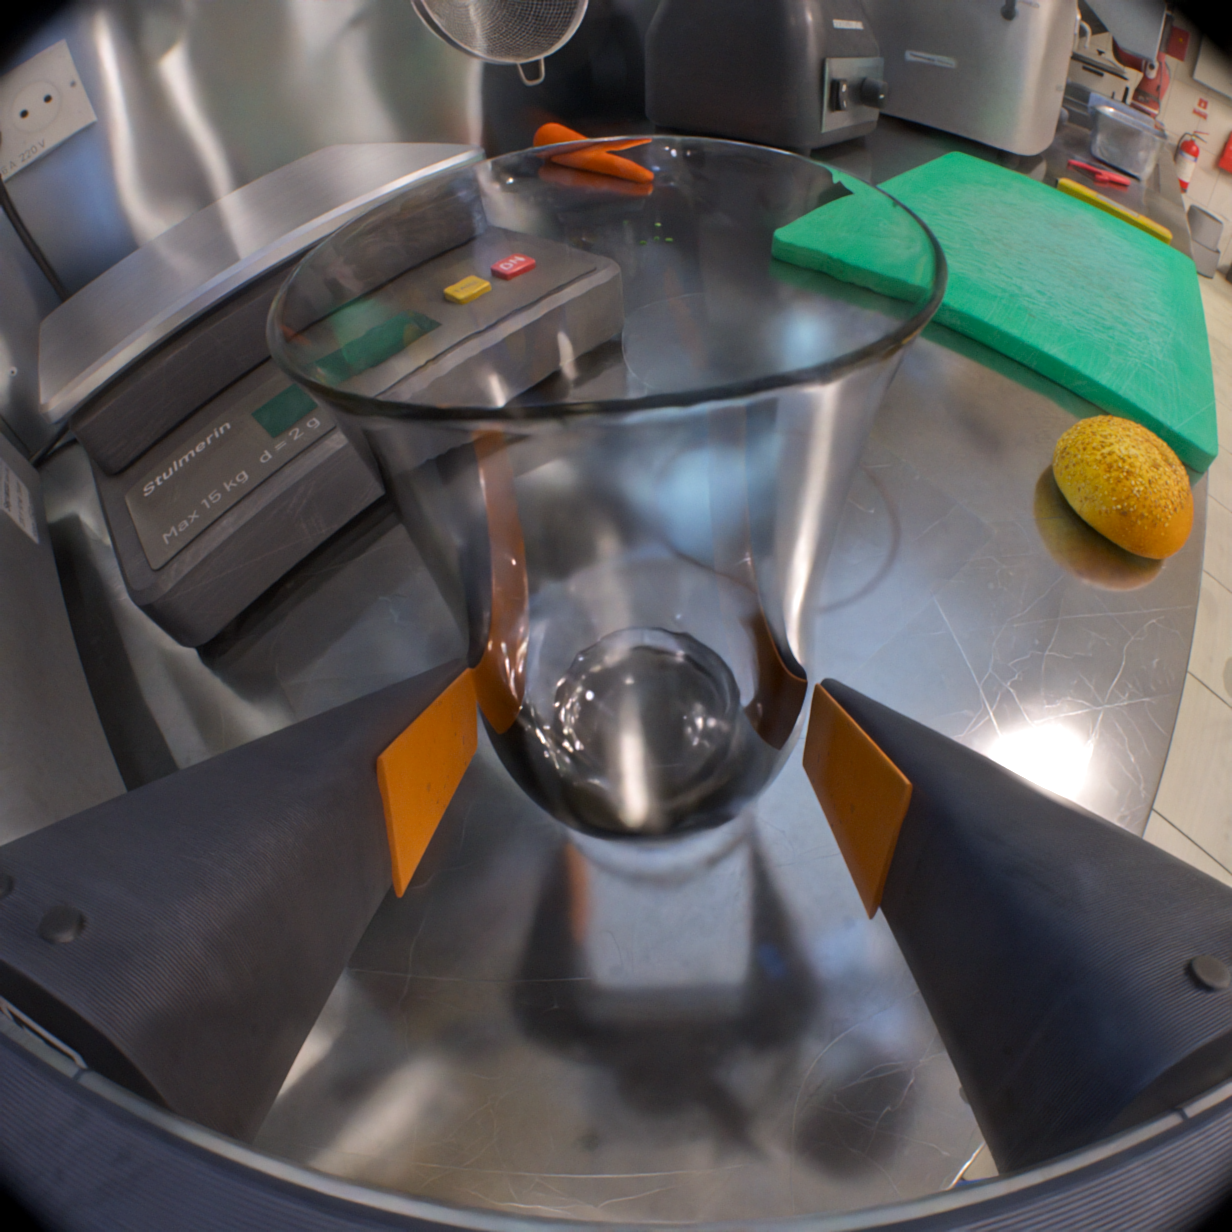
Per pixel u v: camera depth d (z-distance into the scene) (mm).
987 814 61
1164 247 376
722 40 405
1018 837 55
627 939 152
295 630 214
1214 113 1617
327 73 337
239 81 289
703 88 462
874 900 77
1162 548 187
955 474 230
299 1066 133
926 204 372
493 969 149
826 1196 107
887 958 141
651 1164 118
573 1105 128
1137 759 159
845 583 206
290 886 52
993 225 354
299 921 52
